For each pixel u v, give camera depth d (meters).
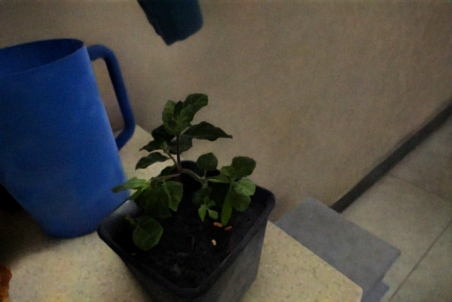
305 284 0.244
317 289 0.240
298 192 0.971
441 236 1.123
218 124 0.637
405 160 1.496
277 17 0.627
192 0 0.069
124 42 0.452
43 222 0.299
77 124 0.260
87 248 0.299
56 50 0.306
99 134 0.284
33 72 0.222
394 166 1.468
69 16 0.396
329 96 0.870
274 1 0.606
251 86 0.656
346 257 0.686
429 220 1.187
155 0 0.065
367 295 0.619
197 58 0.543
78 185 0.281
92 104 0.272
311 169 0.968
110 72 0.340
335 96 0.891
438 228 1.153
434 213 1.213
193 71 0.548
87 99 0.265
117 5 0.427
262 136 0.746
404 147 1.463
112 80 0.346
